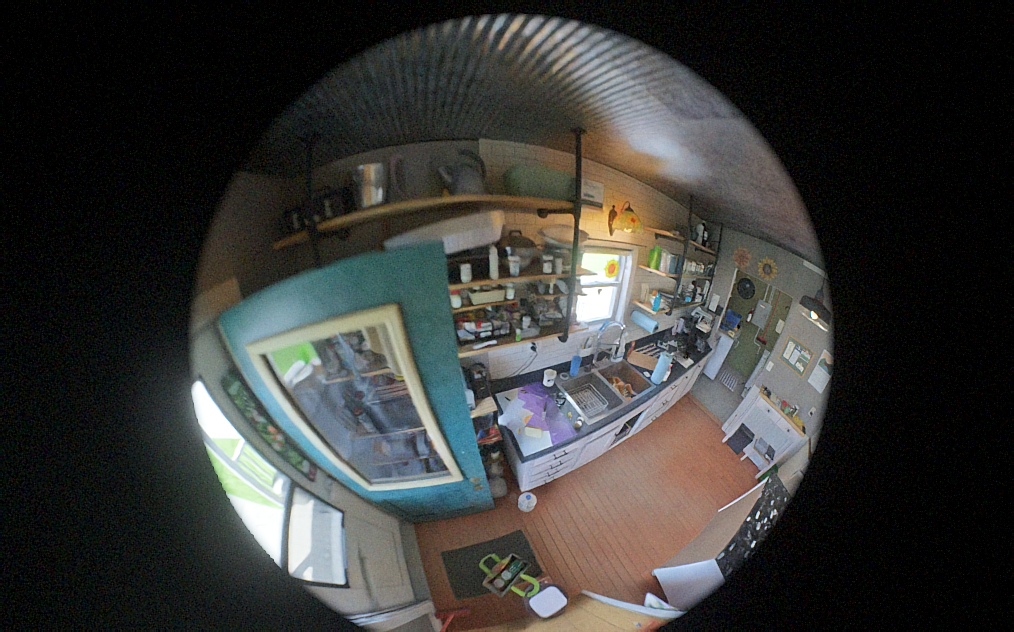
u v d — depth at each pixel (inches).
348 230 27.74
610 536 43.72
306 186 13.05
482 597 27.88
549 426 50.03
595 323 67.48
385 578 21.26
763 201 14.01
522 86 11.69
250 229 10.29
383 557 27.24
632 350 73.05
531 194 29.44
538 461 45.62
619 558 35.52
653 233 54.82
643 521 45.29
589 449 57.45
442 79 9.17
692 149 14.94
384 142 20.74
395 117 14.48
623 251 54.56
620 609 11.21
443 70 7.70
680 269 50.59
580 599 23.09
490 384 58.92
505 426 50.35
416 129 19.62
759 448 39.98
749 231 38.30
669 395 69.74
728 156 10.58
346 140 15.11
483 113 18.19
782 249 27.91
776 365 39.74
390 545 33.98
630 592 22.76
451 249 28.11
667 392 65.29
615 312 68.91
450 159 28.62
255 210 10.07
